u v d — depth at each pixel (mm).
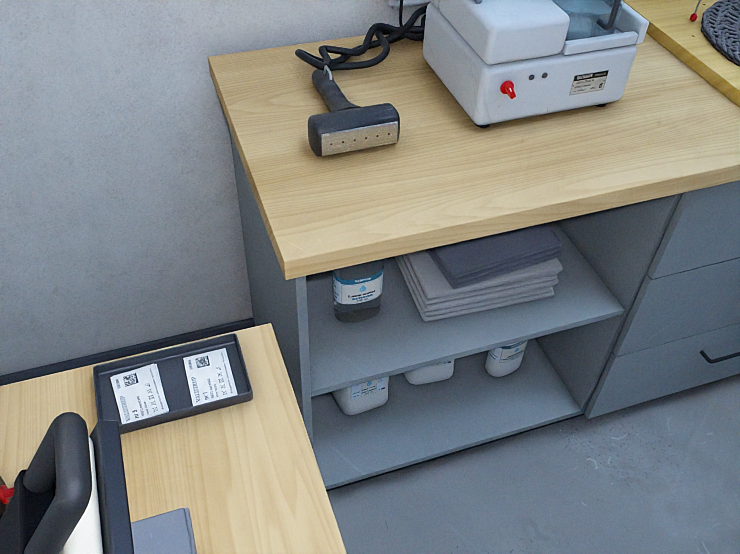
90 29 1332
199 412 949
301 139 1226
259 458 910
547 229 1492
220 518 853
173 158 1585
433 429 1738
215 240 1790
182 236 1747
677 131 1275
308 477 894
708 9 1532
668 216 1330
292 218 1083
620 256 1491
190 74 1460
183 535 750
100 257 1710
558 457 1827
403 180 1155
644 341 1600
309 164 1177
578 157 1212
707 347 1727
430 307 1442
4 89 1357
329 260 1047
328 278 1555
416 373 1793
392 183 1149
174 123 1525
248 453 915
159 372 996
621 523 1708
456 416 1765
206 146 1591
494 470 1796
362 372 1382
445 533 1678
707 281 1505
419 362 1403
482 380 1844
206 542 832
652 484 1781
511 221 1120
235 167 1592
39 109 1407
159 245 1743
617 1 1135
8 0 1252
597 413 1784
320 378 1369
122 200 1618
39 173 1503
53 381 984
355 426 1737
